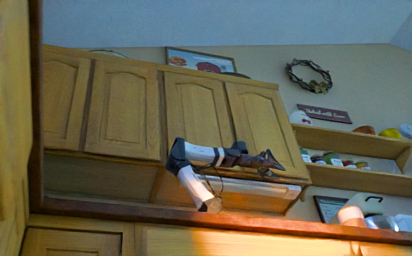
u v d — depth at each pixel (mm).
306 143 2558
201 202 1477
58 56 2107
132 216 1189
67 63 2092
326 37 3645
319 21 3448
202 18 2956
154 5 2720
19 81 651
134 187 1924
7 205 679
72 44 2716
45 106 1836
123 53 2836
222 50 3189
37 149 950
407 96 3404
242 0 2966
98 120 1856
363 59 3682
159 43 2986
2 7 504
